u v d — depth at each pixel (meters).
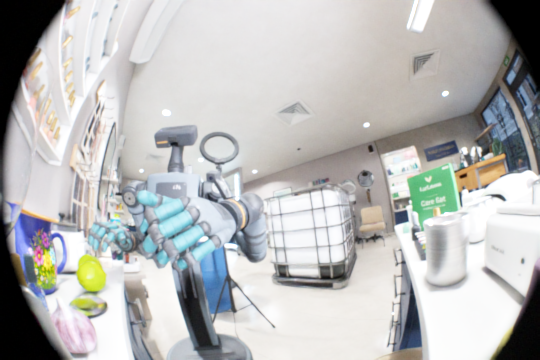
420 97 1.927
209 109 2.154
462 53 0.638
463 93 1.376
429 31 0.676
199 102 1.953
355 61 1.475
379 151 3.734
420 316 0.084
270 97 2.127
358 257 2.389
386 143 3.618
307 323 0.928
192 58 1.231
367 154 3.943
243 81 1.753
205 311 0.535
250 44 1.237
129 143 2.345
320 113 2.615
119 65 0.538
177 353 0.360
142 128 2.085
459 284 0.076
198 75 1.490
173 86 1.524
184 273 0.556
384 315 0.743
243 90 1.912
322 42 1.250
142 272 0.623
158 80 1.339
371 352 0.443
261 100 2.168
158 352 0.416
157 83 1.375
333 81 1.857
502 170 0.367
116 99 0.862
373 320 0.739
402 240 0.363
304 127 3.050
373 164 3.819
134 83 1.200
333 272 1.520
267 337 0.794
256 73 1.656
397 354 0.157
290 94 2.102
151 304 1.015
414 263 0.197
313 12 0.894
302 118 2.742
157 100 1.644
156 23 0.513
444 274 0.098
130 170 3.559
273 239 1.970
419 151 3.020
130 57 0.657
